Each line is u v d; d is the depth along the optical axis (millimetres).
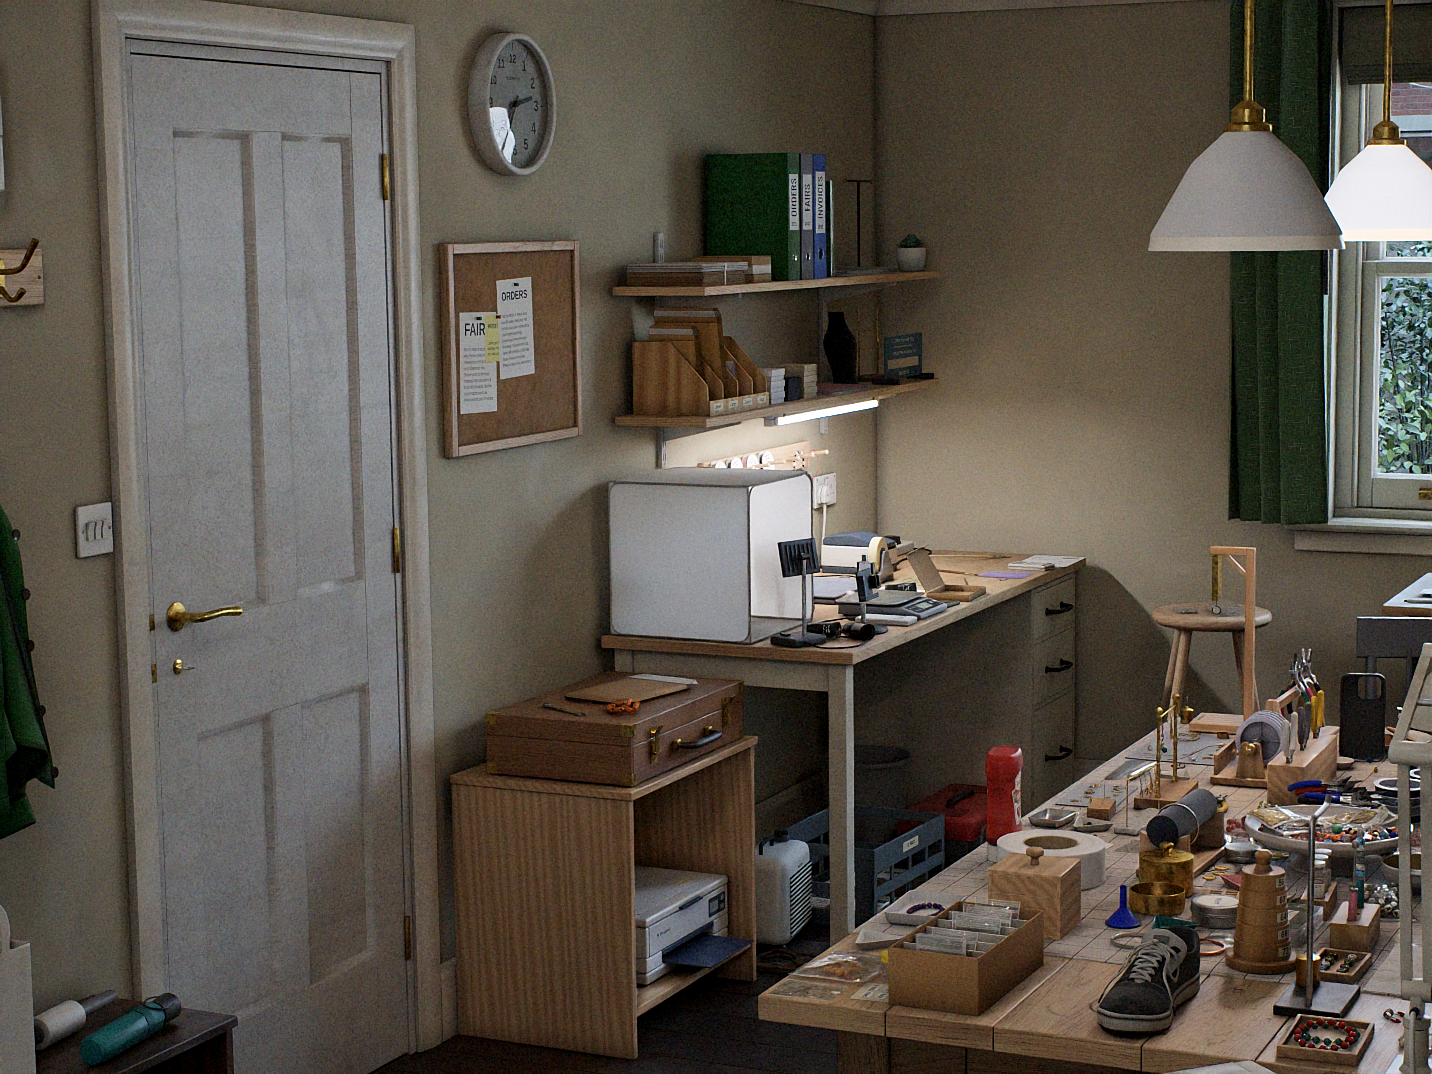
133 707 4376
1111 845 3885
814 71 6915
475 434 5370
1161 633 7143
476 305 5351
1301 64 6634
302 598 4854
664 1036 5372
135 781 4391
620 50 5906
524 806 5261
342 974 5035
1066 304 7145
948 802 6637
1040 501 7249
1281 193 3200
